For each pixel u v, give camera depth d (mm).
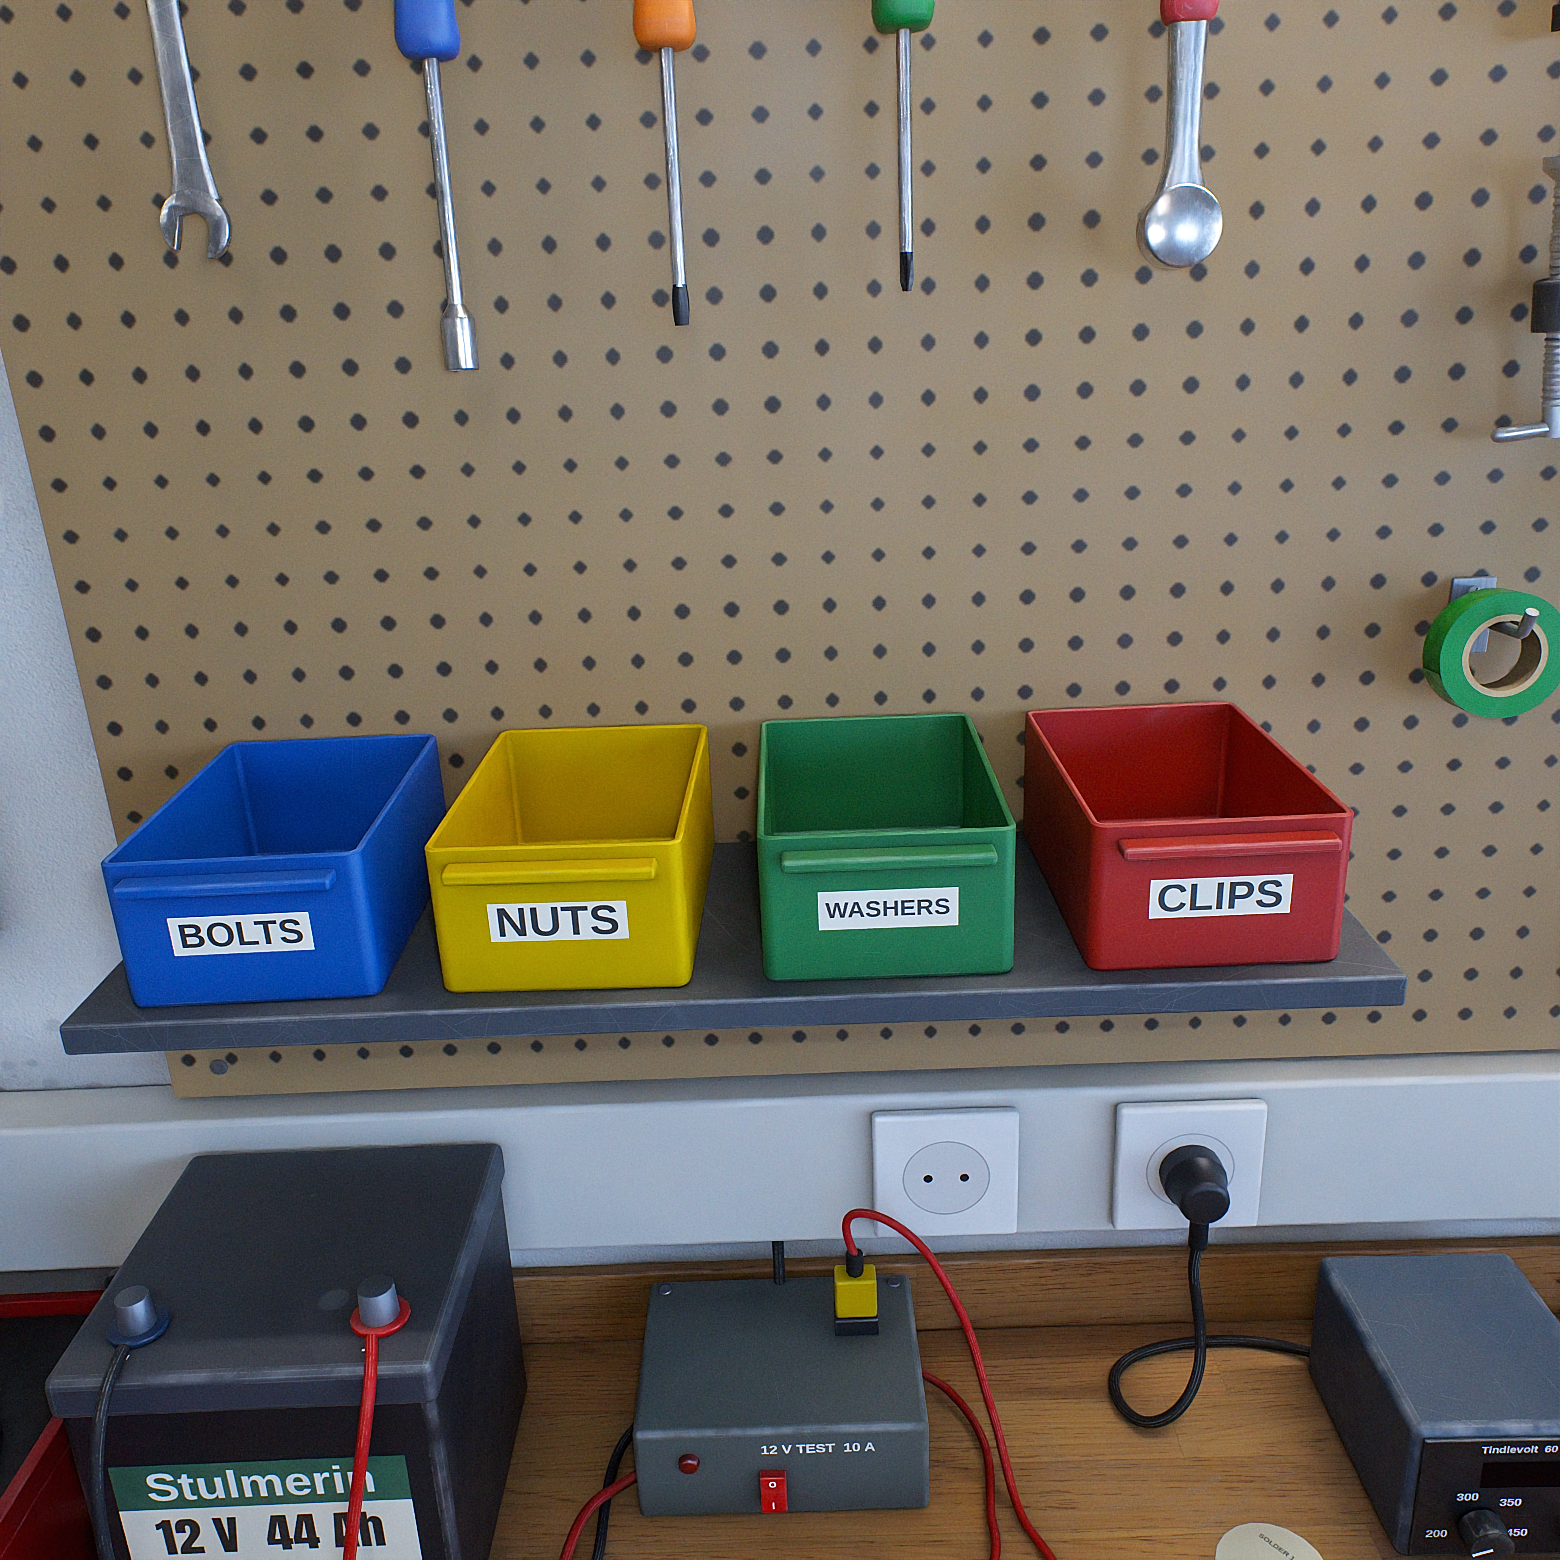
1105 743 734
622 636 721
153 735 741
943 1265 878
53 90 632
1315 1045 807
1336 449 687
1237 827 582
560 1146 808
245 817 746
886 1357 792
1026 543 704
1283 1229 882
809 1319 823
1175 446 687
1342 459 689
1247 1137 794
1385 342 670
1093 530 701
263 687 731
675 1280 883
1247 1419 817
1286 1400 829
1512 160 642
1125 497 696
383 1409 651
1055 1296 886
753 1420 754
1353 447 687
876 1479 759
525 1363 882
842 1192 819
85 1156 810
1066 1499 770
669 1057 811
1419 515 699
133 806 755
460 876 578
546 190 646
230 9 621
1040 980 602
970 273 658
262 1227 740
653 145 639
